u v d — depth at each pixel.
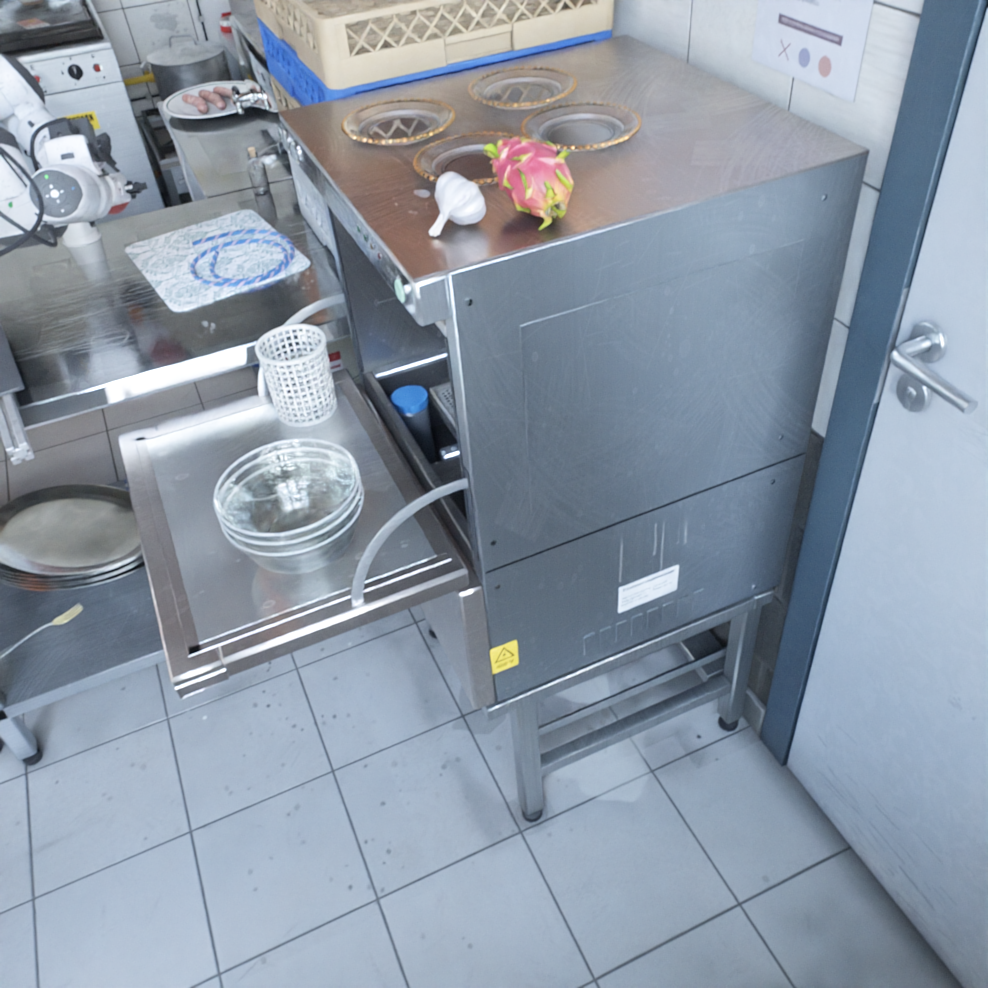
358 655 2.196
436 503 1.445
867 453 1.342
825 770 1.757
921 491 1.265
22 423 1.488
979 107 0.995
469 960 1.664
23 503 2.279
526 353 1.097
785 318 1.246
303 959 1.686
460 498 1.658
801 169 1.107
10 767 2.037
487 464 1.181
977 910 1.465
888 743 1.535
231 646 1.217
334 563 1.317
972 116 1.007
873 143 1.153
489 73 1.446
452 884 1.768
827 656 1.618
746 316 1.213
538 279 1.042
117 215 3.469
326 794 1.929
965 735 1.349
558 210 1.003
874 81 1.122
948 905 1.533
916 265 1.150
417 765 1.964
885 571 1.393
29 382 1.586
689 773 1.906
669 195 1.081
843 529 1.450
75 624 2.066
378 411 1.654
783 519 1.536
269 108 2.190
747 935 1.663
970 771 1.366
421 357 1.700
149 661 1.995
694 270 1.130
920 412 1.218
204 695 2.142
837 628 1.561
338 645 2.223
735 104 1.275
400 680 2.132
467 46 1.461
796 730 1.809
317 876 1.799
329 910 1.749
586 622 1.480
